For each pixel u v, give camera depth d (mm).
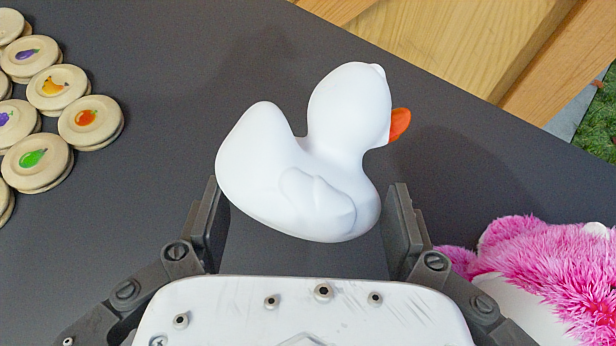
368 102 156
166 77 443
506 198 376
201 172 387
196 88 436
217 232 163
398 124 179
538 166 393
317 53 462
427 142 405
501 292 248
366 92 156
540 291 213
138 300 132
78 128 389
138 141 403
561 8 557
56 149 377
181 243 146
